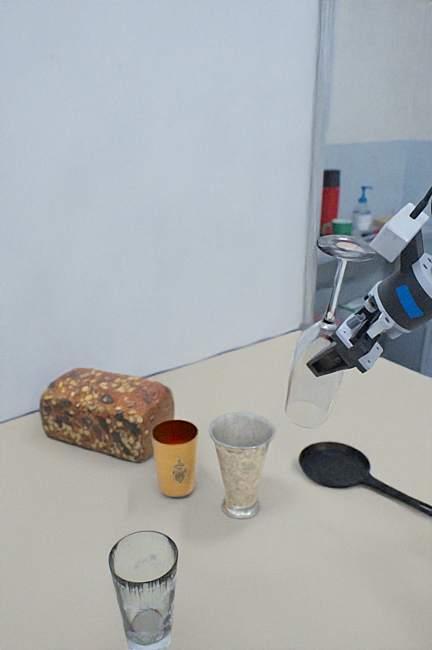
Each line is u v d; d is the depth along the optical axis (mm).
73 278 1153
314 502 914
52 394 1051
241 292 1440
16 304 1099
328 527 860
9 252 1061
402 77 2355
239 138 1293
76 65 1028
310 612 716
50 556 808
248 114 1285
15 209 1044
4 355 1112
